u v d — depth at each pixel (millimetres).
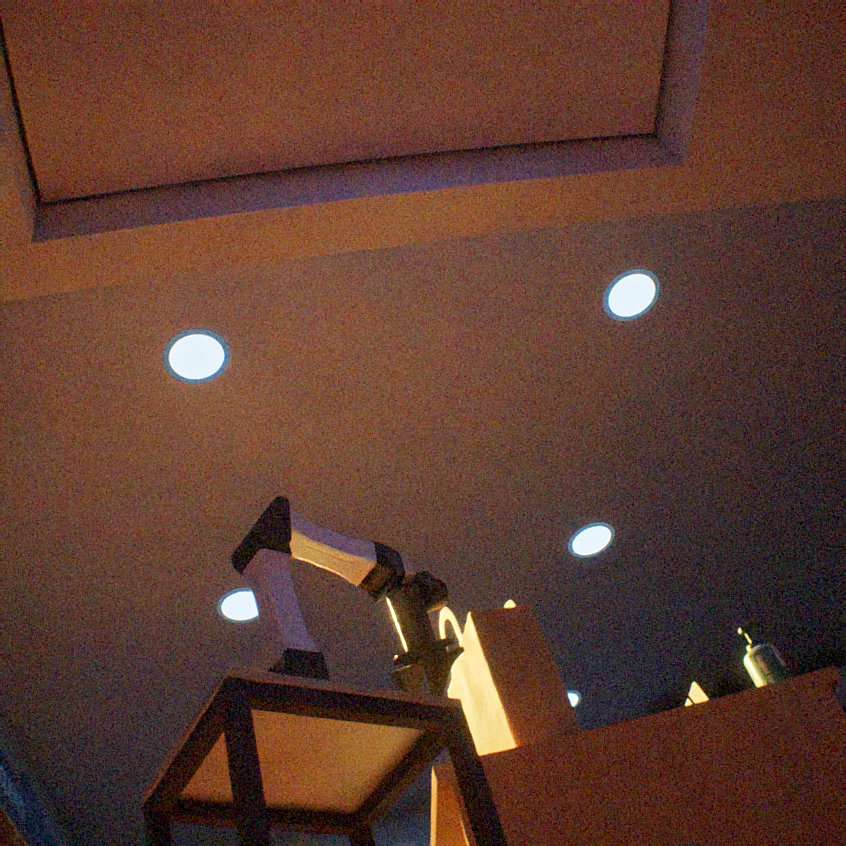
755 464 4306
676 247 3419
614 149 2617
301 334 3287
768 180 2643
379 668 4609
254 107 2363
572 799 1468
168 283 3040
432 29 2338
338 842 5427
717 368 3858
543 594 4538
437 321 3386
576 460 4004
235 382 3349
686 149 2528
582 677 5097
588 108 2577
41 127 2258
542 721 1653
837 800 1447
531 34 2403
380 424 3627
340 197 2401
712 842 1405
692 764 1508
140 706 4382
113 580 3821
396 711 1241
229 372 3316
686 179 2581
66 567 3716
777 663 1707
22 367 3101
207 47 2237
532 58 2447
